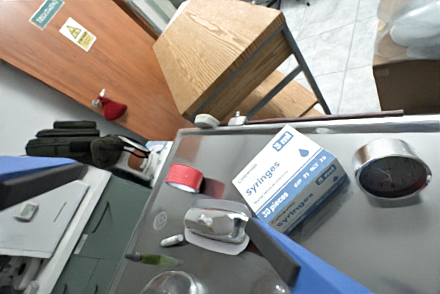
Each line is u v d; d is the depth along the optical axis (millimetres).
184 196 611
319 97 1016
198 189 546
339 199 358
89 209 1245
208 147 641
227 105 899
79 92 1619
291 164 347
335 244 333
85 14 1659
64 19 1558
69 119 1691
